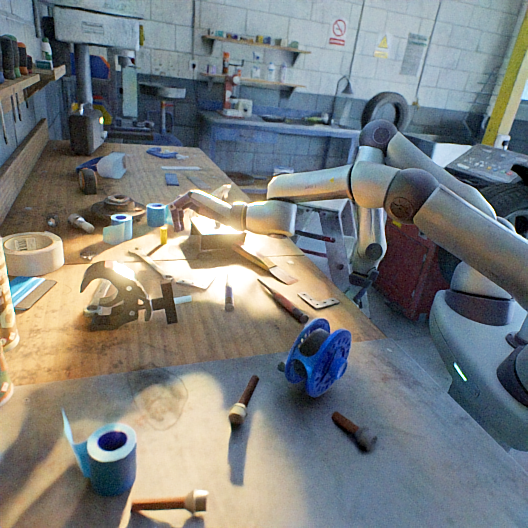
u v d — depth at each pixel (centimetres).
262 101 438.9
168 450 45.3
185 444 46.3
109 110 305.3
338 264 195.9
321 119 434.3
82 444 39.2
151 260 86.0
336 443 49.0
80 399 50.4
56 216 96.2
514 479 47.4
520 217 217.8
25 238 80.7
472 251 65.8
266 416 51.5
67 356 57.3
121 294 61.7
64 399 50.1
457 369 86.5
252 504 40.9
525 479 47.6
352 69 456.4
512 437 72.5
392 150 99.7
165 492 40.9
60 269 79.1
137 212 103.7
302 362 53.1
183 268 85.7
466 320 97.7
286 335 68.3
